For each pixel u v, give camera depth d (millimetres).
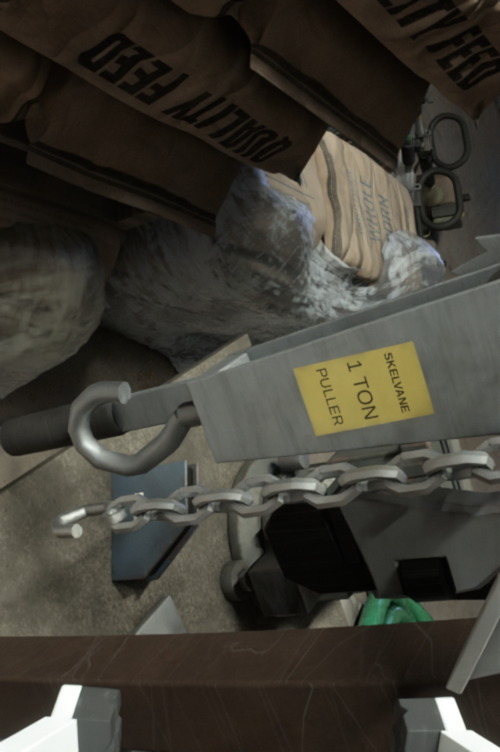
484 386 371
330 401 406
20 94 934
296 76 944
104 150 1096
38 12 769
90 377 1924
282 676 363
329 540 441
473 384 373
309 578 456
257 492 874
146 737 411
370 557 428
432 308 370
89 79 897
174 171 1201
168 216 1260
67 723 196
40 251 1277
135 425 535
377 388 393
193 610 788
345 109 1043
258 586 792
